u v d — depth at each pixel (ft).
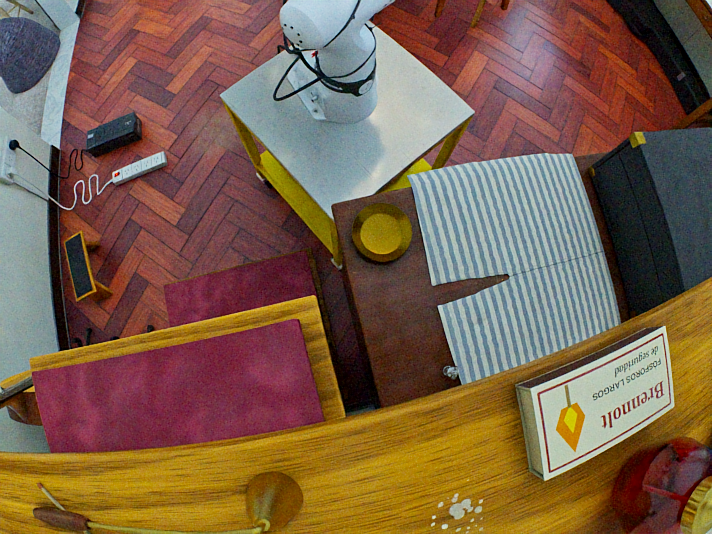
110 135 4.723
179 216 4.832
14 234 3.740
